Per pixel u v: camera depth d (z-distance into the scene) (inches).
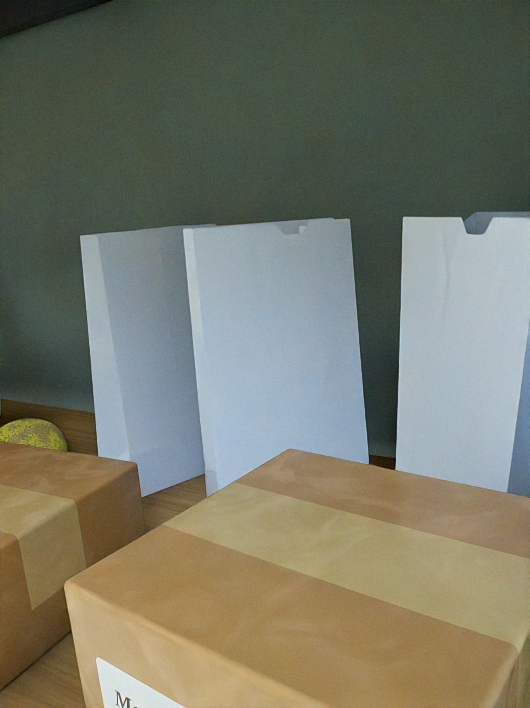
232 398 18.64
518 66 20.79
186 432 24.35
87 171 31.86
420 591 8.14
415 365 15.63
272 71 25.43
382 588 8.27
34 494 16.10
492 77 21.29
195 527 10.26
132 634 8.10
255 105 26.18
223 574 8.86
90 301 23.28
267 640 7.42
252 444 19.02
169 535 10.06
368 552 9.16
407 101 22.96
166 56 27.86
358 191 24.76
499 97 21.33
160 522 21.17
